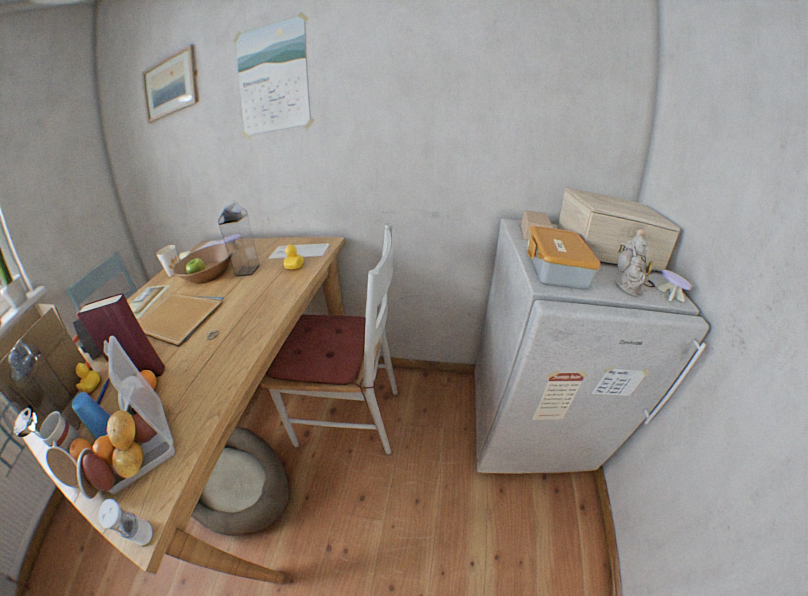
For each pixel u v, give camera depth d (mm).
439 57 737
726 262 469
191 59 726
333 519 949
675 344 567
